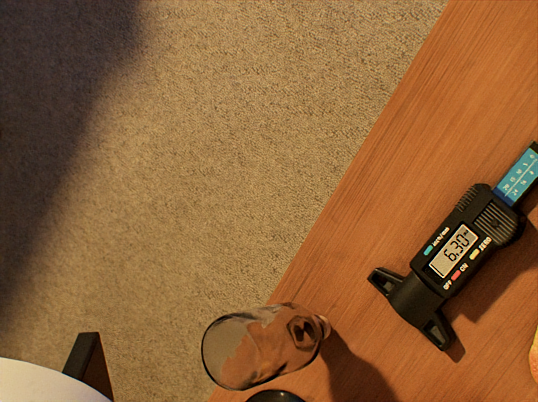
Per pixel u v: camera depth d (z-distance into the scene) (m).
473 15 0.425
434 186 0.443
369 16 1.266
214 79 1.439
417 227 0.450
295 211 1.361
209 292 1.472
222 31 1.423
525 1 0.410
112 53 1.570
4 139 1.760
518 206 0.418
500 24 0.418
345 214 0.474
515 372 0.424
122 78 1.559
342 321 0.479
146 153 1.537
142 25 1.524
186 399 1.517
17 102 1.729
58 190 1.675
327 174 1.323
